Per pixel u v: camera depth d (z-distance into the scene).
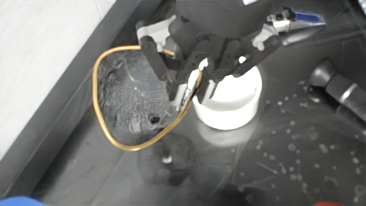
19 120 0.636
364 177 0.620
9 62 0.578
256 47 0.474
